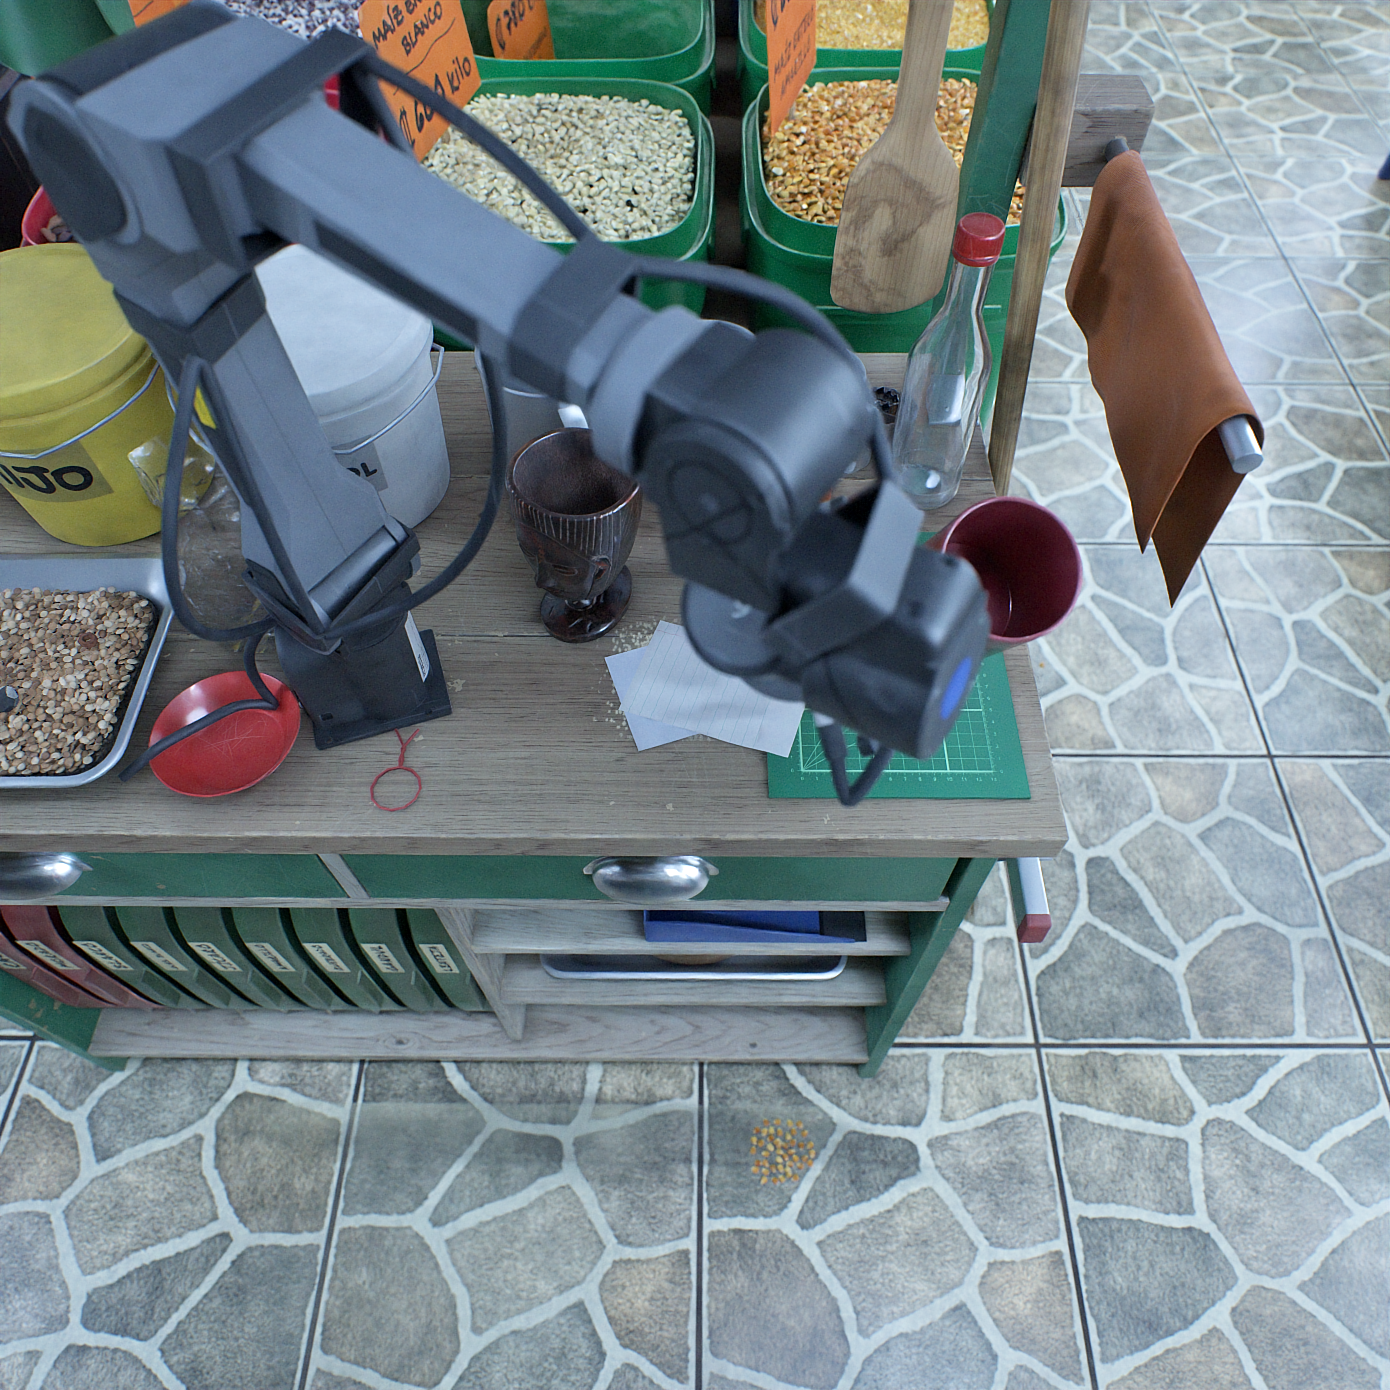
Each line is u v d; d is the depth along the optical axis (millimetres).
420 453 774
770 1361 1153
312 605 572
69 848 686
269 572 571
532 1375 1146
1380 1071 1332
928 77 636
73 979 1105
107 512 777
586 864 771
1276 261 2348
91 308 720
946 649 331
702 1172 1265
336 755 701
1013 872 820
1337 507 1906
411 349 700
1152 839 1521
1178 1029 1363
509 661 746
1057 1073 1331
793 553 347
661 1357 1156
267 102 344
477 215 342
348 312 715
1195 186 2526
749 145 1168
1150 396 642
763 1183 1255
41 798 682
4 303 722
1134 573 1814
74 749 685
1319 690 1673
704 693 728
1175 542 672
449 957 1034
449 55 1085
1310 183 2537
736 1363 1152
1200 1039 1356
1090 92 717
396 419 697
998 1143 1284
